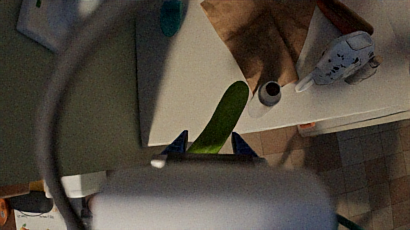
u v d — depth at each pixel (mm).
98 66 301
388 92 398
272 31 401
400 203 1115
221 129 238
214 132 237
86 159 241
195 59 446
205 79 436
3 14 139
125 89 389
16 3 153
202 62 443
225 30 450
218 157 143
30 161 157
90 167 246
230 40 431
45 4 175
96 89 289
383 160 1182
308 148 1244
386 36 422
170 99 434
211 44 450
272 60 389
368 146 1210
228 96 245
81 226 70
